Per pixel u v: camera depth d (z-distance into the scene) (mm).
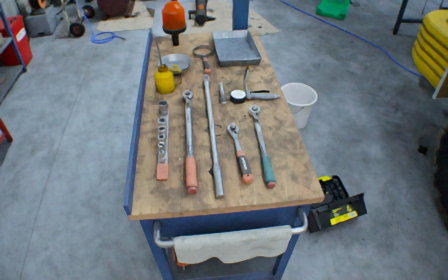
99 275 1530
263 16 3898
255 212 965
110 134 2299
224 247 904
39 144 2207
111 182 1978
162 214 869
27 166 2048
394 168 2097
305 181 952
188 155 984
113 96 2637
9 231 1673
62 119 2415
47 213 1784
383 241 1693
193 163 959
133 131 1027
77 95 2648
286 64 3049
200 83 1316
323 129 2377
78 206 1834
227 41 1587
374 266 1584
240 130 1112
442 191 1754
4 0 3015
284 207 967
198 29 3568
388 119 2482
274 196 912
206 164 996
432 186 1977
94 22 3774
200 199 900
